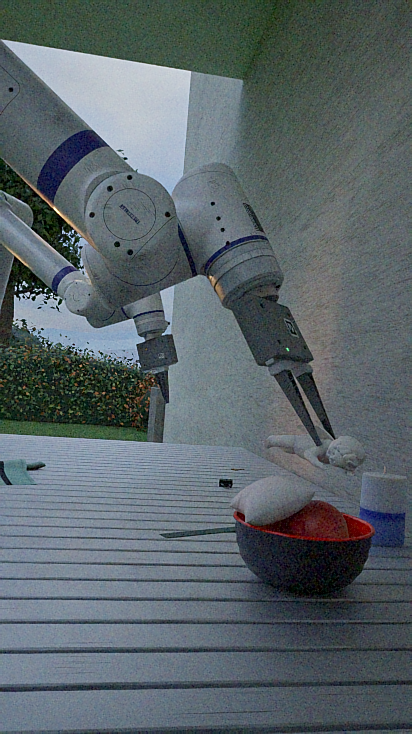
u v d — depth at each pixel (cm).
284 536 61.4
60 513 94.8
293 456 180.3
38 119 58.1
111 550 76.8
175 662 46.7
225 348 307.7
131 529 88.7
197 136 524.7
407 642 54.0
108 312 163.9
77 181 58.1
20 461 136.2
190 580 67.1
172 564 72.5
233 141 333.7
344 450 63.3
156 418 629.6
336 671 47.2
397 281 121.3
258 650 50.7
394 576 74.1
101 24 278.4
